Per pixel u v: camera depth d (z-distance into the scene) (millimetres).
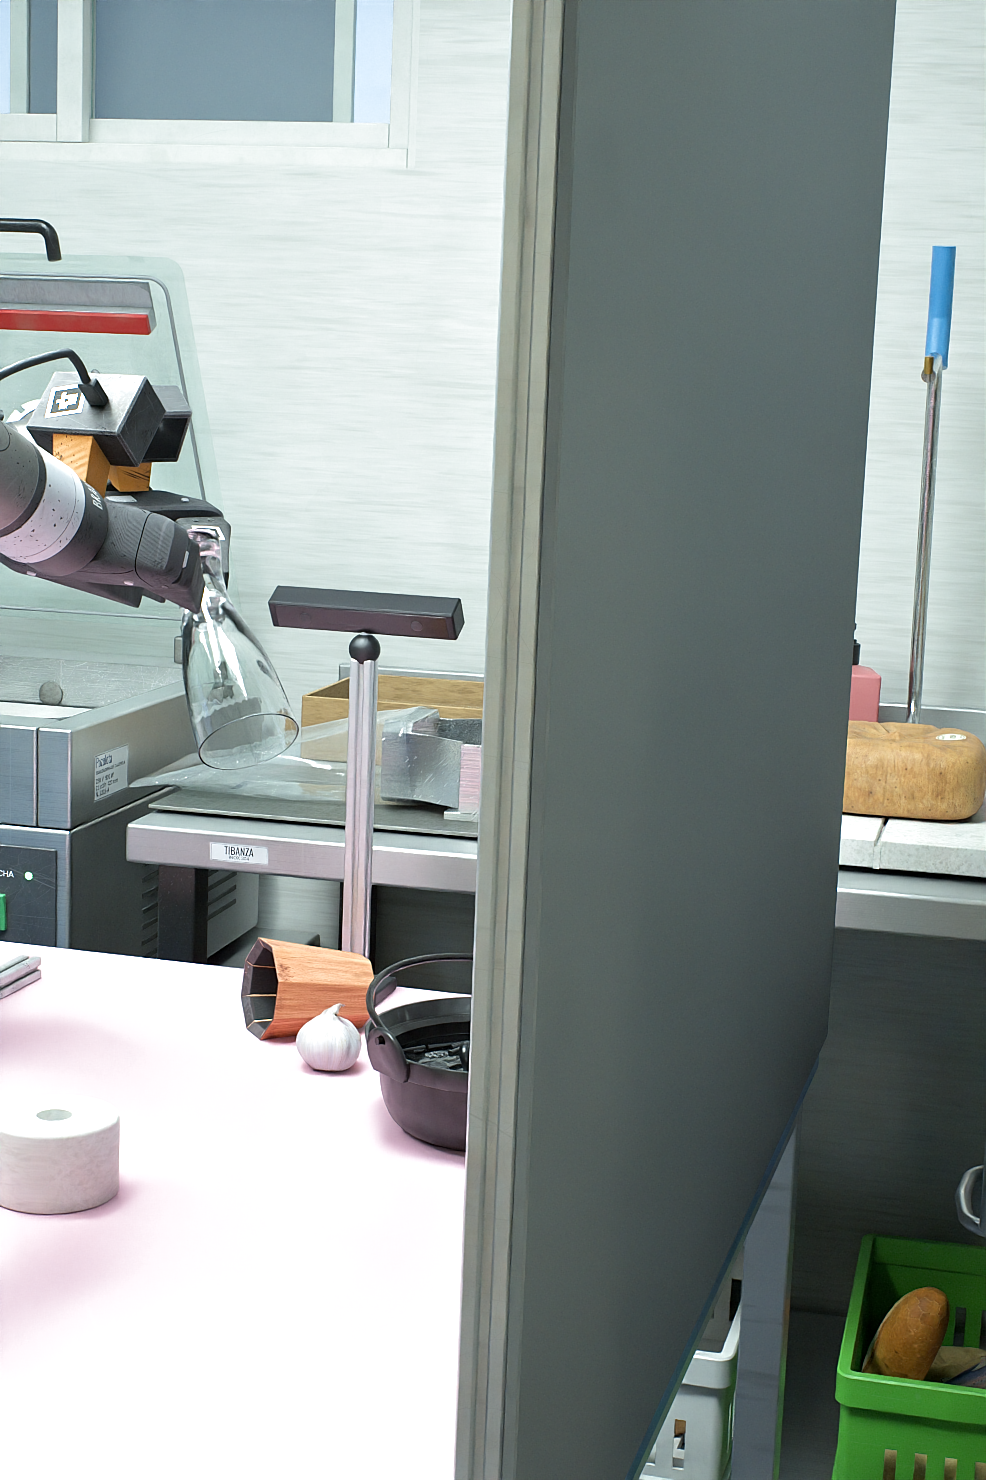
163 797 2499
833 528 1647
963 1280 2594
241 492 2866
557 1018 885
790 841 1553
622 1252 1063
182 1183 1503
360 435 2817
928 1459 2236
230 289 2828
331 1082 1728
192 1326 1280
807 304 1413
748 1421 1928
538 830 837
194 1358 1239
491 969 851
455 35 2713
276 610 1926
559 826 861
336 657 2870
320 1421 1171
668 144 955
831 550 1646
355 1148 1584
